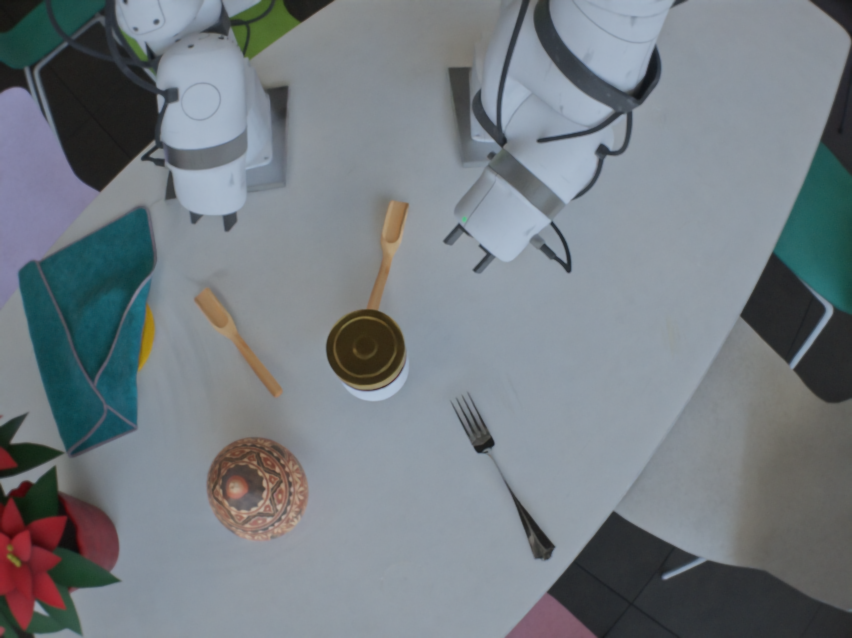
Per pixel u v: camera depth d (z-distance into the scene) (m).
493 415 0.585
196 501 0.547
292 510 0.495
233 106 0.393
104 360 0.592
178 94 0.359
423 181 0.685
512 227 0.473
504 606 0.512
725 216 0.674
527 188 0.452
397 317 0.623
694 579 1.167
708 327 0.619
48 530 0.328
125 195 0.686
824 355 1.371
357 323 0.511
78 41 1.873
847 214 1.037
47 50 1.234
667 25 0.811
